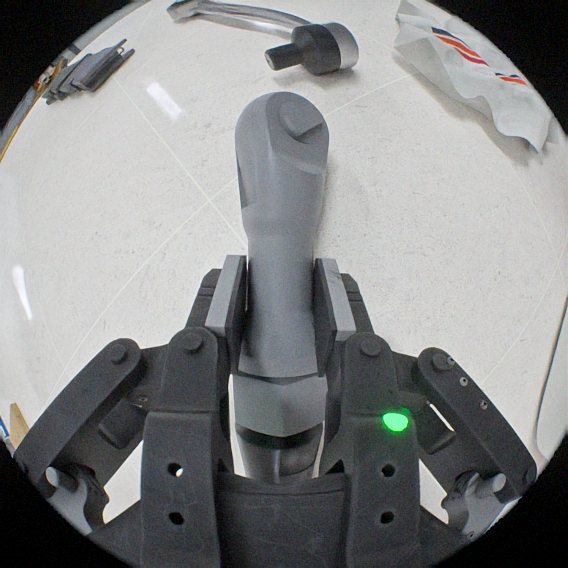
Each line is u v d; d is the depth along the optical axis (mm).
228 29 125
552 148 91
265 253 87
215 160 123
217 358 54
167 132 127
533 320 102
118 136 132
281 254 86
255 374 80
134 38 139
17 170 160
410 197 113
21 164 158
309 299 92
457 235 110
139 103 131
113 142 133
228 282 76
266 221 84
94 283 132
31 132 161
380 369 52
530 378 100
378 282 115
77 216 136
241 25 124
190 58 128
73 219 136
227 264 84
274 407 80
